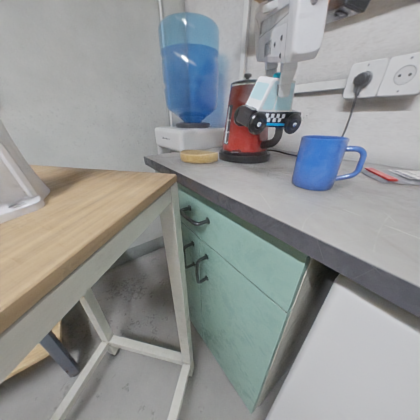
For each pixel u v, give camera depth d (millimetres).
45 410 712
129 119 1061
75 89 875
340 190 360
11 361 123
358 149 323
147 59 1001
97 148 1021
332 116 614
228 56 878
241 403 729
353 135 584
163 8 957
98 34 850
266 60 310
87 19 811
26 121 819
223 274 502
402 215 269
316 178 344
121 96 995
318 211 281
